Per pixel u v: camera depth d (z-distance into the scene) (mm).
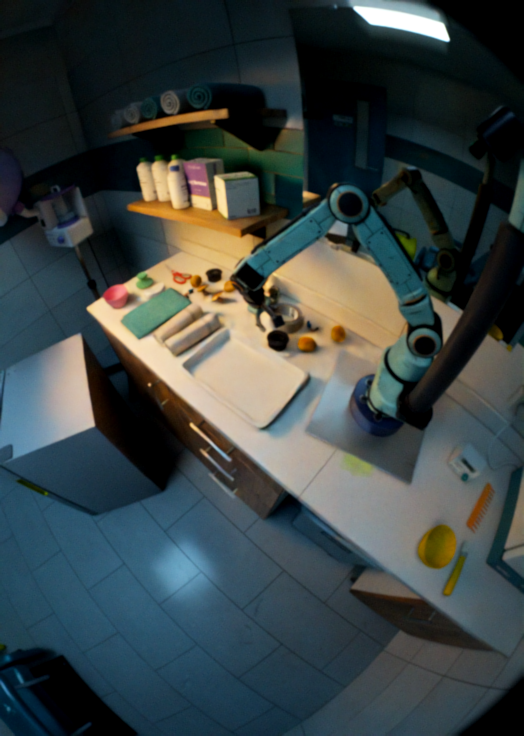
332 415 656
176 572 1203
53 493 1058
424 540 382
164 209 833
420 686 262
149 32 402
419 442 557
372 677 542
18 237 1293
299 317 835
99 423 872
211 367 817
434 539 404
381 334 735
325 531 884
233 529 1309
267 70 389
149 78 607
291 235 394
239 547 1245
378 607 718
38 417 862
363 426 607
